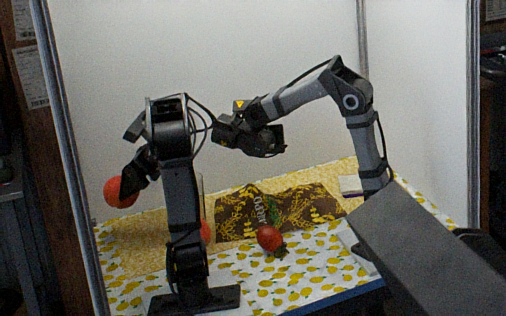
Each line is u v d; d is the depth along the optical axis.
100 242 1.797
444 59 1.741
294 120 2.101
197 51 1.900
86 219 1.263
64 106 1.191
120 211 1.909
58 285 2.594
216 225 1.831
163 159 1.454
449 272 0.804
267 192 2.020
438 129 1.835
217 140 1.728
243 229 1.823
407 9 1.865
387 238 0.891
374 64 2.116
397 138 2.068
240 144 1.722
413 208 0.919
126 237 1.813
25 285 2.030
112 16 1.769
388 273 0.886
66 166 1.219
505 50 3.101
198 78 1.921
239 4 1.924
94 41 1.763
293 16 2.012
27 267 2.020
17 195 1.927
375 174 1.670
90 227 1.267
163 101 1.499
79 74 1.766
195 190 1.451
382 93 2.103
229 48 1.943
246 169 2.064
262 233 1.706
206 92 1.943
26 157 2.424
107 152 1.851
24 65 2.183
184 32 1.869
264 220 1.862
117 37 1.788
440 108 1.805
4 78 2.277
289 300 1.563
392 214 0.925
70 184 1.230
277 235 1.714
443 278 0.800
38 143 2.264
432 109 1.844
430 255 0.838
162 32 1.841
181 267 1.484
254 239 1.793
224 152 2.016
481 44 3.158
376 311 2.380
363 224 0.932
